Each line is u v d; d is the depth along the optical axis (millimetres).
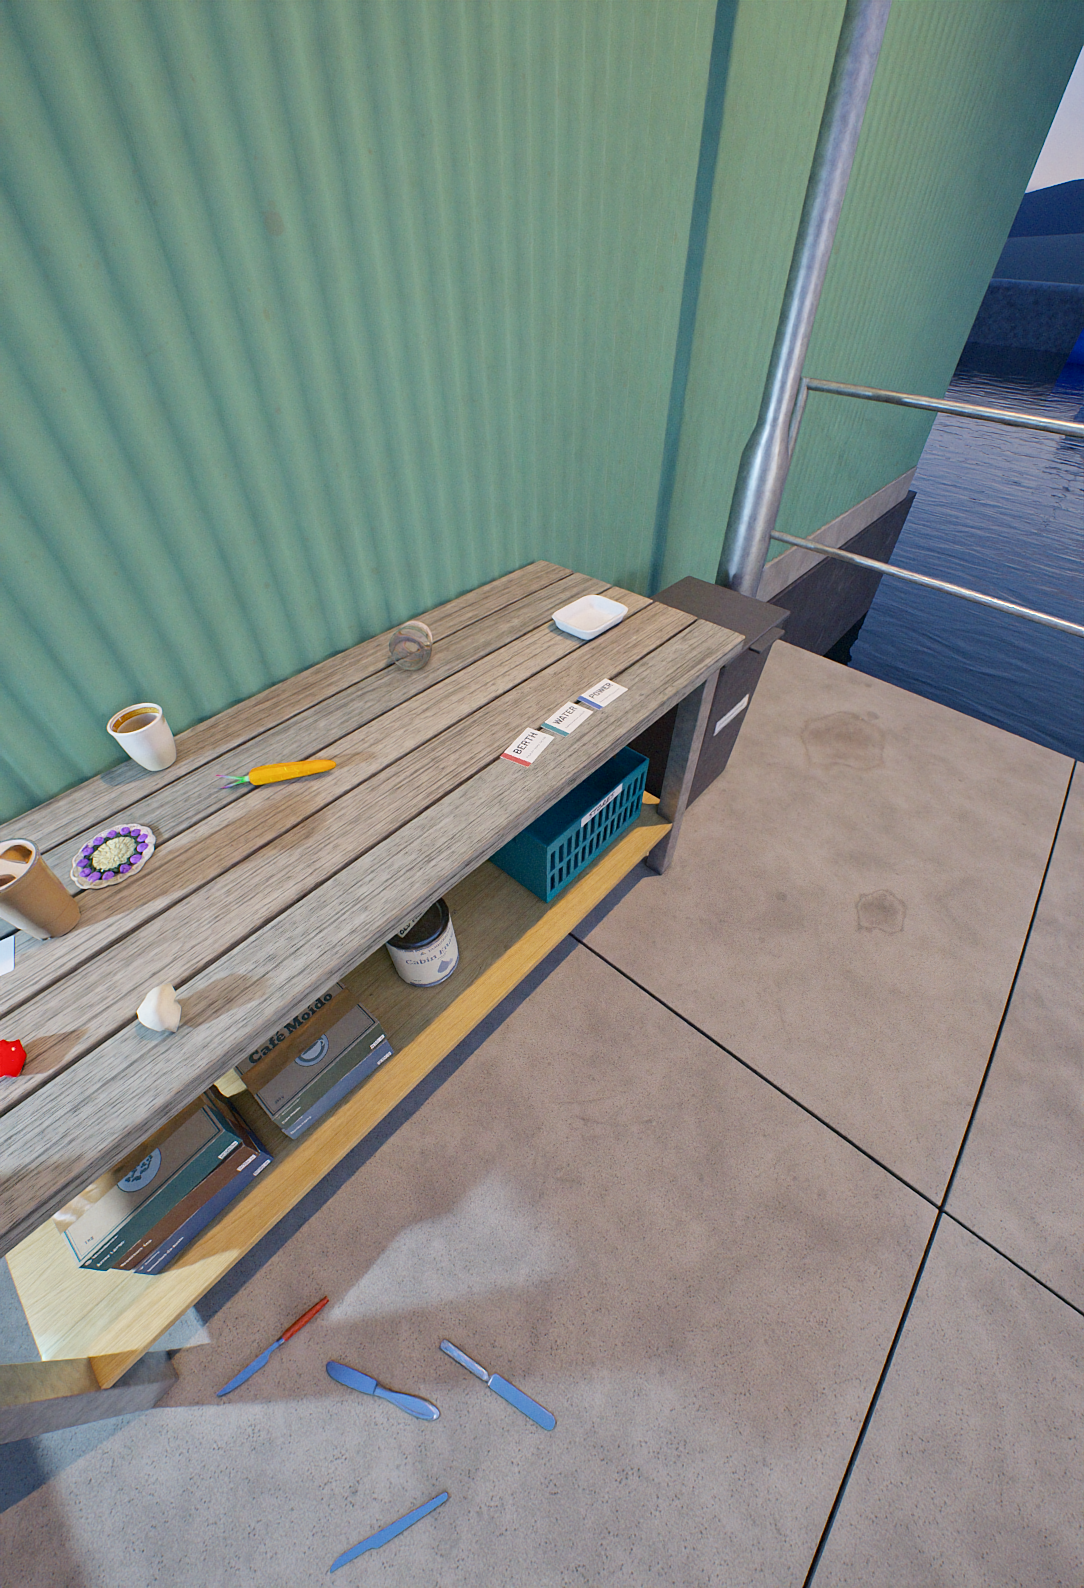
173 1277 881
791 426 2146
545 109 935
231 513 905
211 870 784
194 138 645
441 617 1287
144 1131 570
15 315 609
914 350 2982
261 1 626
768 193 1482
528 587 1394
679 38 1055
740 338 1731
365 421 991
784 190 1516
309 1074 985
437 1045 1163
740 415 1946
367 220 826
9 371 637
